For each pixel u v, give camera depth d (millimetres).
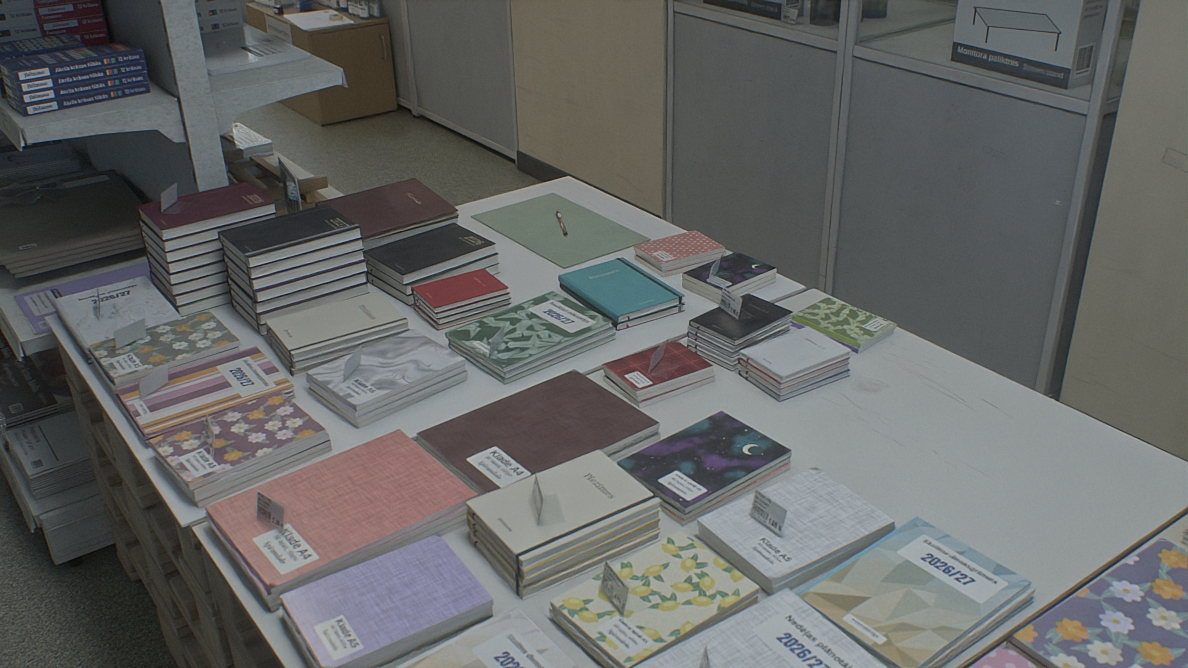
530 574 1372
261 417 1693
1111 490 1556
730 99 3353
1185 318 2381
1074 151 2485
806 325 1983
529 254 2306
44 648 2144
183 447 1625
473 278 2096
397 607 1318
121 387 1807
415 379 1784
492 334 1929
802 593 1345
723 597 1337
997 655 1238
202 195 2152
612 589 1327
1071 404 2679
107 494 2207
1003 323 2781
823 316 1995
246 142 3064
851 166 3038
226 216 2069
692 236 2295
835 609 1318
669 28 3473
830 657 1227
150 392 1780
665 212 3800
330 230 2032
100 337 1949
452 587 1347
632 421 1684
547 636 1326
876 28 3069
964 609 1313
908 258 2970
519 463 1592
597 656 1280
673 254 2217
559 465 1530
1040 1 2504
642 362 1842
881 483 1582
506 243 2359
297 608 1320
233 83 2230
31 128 2005
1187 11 2190
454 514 1496
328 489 1529
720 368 1879
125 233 2387
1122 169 2397
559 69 4036
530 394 1759
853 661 1221
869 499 1550
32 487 2311
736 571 1378
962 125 2706
